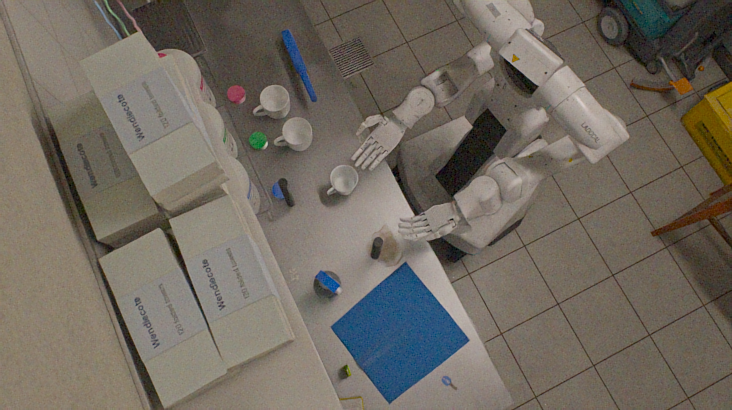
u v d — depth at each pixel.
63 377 0.543
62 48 1.069
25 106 0.770
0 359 0.460
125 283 0.726
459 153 1.952
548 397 2.406
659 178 2.682
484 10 1.321
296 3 1.894
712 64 2.853
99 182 0.762
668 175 2.687
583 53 2.863
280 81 1.814
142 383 0.703
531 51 1.209
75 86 1.035
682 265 2.568
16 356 0.483
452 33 2.888
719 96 2.517
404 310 1.614
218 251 0.737
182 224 0.748
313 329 1.601
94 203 0.755
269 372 0.778
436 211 1.519
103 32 1.585
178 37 1.828
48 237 0.652
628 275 2.553
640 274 2.555
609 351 2.461
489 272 2.551
